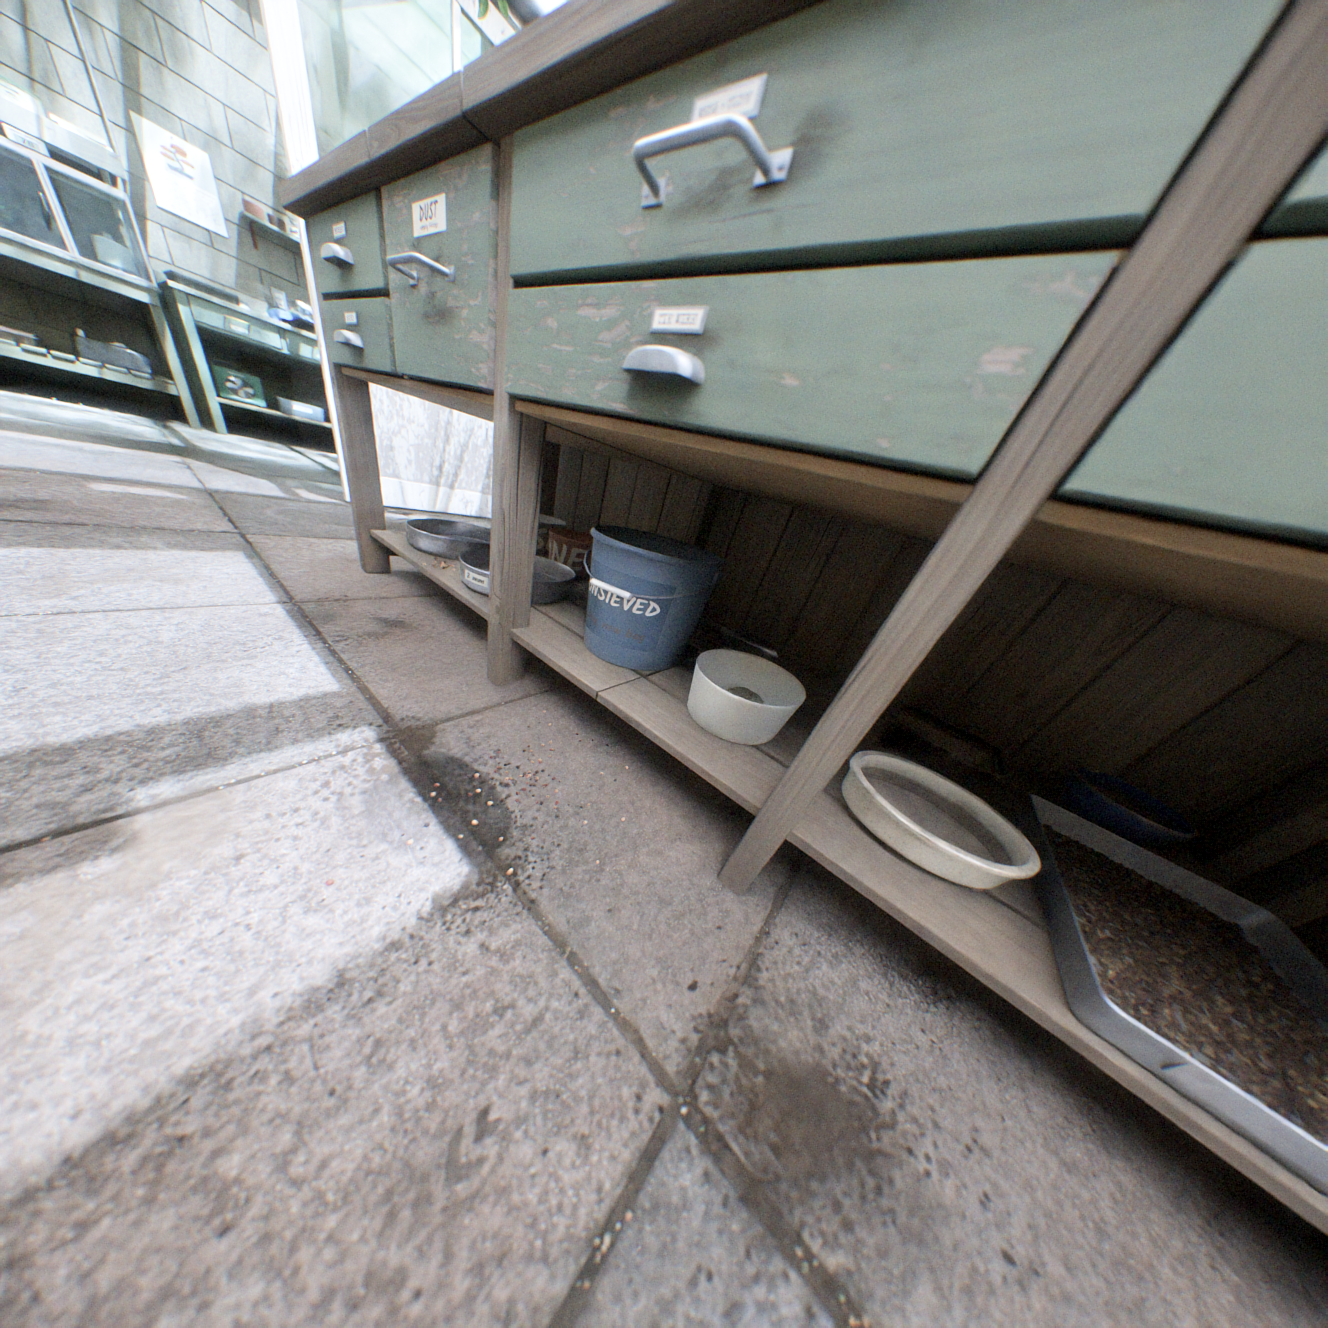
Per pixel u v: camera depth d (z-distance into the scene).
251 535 1.108
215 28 2.036
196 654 0.611
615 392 0.376
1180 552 0.205
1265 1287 0.295
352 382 0.857
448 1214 0.234
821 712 0.730
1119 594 0.632
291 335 2.475
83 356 2.205
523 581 0.661
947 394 0.228
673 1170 0.272
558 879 0.438
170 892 0.337
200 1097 0.248
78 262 1.877
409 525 0.995
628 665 0.670
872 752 0.515
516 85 0.332
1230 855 0.571
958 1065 0.375
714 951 0.412
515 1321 0.210
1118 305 0.187
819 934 0.461
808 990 0.401
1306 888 0.508
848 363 0.254
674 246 0.304
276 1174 0.231
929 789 0.511
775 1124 0.305
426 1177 0.243
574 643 0.713
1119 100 0.168
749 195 0.263
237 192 2.321
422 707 0.638
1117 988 0.341
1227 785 0.616
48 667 0.515
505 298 0.446
